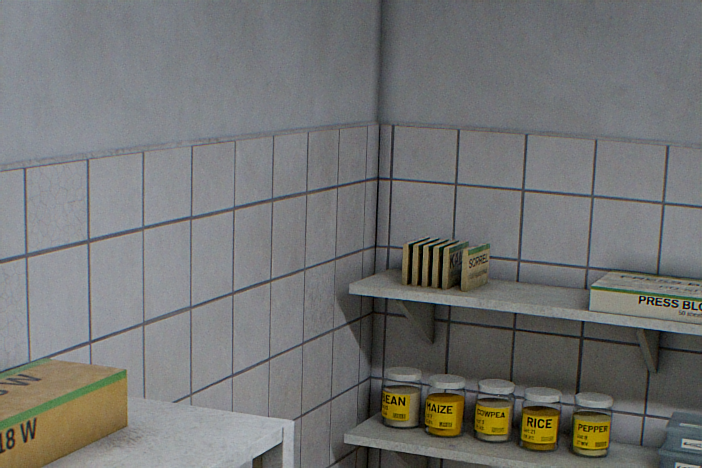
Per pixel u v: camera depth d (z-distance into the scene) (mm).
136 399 1687
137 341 2046
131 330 2025
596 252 2718
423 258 2676
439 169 2802
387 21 2762
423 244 2699
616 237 2692
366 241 2856
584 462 2662
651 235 2662
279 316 2508
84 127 1832
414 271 2692
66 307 1851
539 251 2765
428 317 2857
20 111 1690
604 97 2628
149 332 2075
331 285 2715
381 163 2850
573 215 2715
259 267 2398
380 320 2953
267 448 1562
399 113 2810
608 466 2642
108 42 1849
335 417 2843
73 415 1458
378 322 2956
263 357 2471
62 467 1416
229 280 2298
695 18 2512
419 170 2820
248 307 2381
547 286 2759
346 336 2831
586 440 2679
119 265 1962
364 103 2749
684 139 2588
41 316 1799
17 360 1763
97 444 1499
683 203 2618
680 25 2527
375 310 2951
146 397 2098
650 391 2753
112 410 1535
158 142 2022
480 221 2798
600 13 2582
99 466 1423
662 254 2664
